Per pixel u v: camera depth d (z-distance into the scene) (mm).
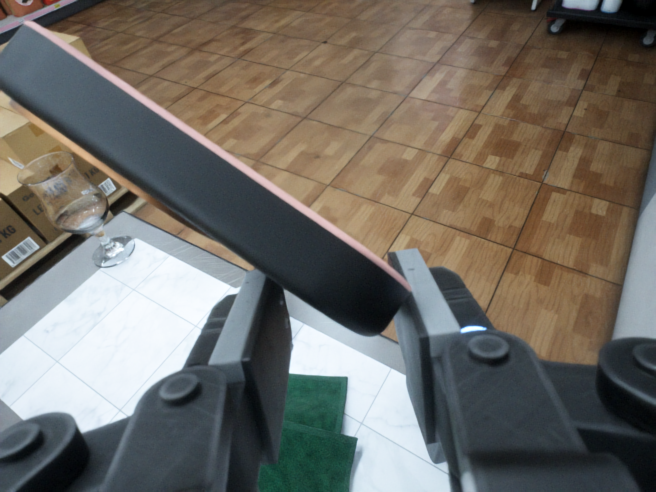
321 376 409
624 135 2101
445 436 61
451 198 1911
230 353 65
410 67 2742
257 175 57
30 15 3652
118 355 449
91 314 487
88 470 53
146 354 447
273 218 57
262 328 74
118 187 1919
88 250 558
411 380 82
